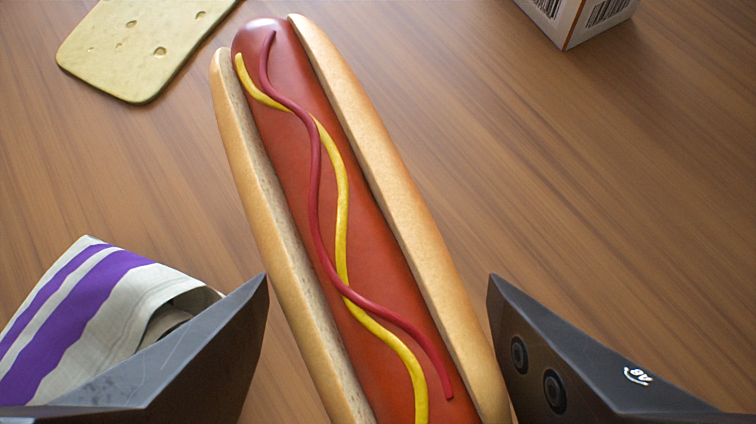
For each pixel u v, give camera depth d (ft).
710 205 0.645
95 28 0.897
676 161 0.675
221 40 0.861
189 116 0.802
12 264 0.731
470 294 0.635
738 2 0.770
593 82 0.740
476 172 0.703
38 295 0.628
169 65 0.838
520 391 0.335
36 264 0.726
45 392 0.584
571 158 0.695
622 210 0.656
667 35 0.759
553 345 0.285
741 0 0.771
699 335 0.583
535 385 0.310
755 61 0.723
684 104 0.708
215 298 0.617
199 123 0.794
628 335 0.593
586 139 0.704
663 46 0.752
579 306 0.613
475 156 0.713
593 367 0.261
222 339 0.314
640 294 0.610
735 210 0.638
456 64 0.782
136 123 0.810
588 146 0.699
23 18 0.949
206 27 0.864
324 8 0.863
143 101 0.815
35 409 0.205
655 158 0.680
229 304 0.346
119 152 0.790
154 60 0.847
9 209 0.771
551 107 0.731
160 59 0.846
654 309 0.601
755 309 0.587
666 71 0.734
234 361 0.335
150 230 0.726
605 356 0.272
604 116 0.715
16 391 0.587
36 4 0.961
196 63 0.847
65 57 0.876
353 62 0.807
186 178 0.755
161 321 0.574
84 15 0.930
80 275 0.622
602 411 0.235
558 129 0.715
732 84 0.712
